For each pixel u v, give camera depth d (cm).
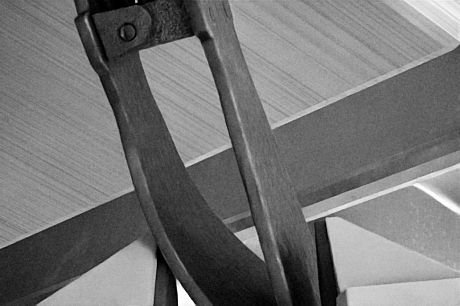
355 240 22.9
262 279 25.5
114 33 22.7
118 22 22.6
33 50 32.4
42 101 34.4
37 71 33.2
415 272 21.2
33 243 54.7
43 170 37.5
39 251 53.8
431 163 37.5
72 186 38.0
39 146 36.4
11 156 37.2
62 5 30.6
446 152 37.0
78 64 32.6
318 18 29.3
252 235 43.0
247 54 30.9
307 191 41.1
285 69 31.2
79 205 39.0
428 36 29.1
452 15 29.2
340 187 39.9
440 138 37.5
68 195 38.5
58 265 51.9
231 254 25.2
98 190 37.9
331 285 21.9
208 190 46.0
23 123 35.5
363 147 40.3
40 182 38.2
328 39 29.9
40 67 33.0
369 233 23.1
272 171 24.1
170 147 25.2
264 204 22.3
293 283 22.7
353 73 30.8
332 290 21.7
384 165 38.7
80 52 32.1
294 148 43.2
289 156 43.2
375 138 40.0
